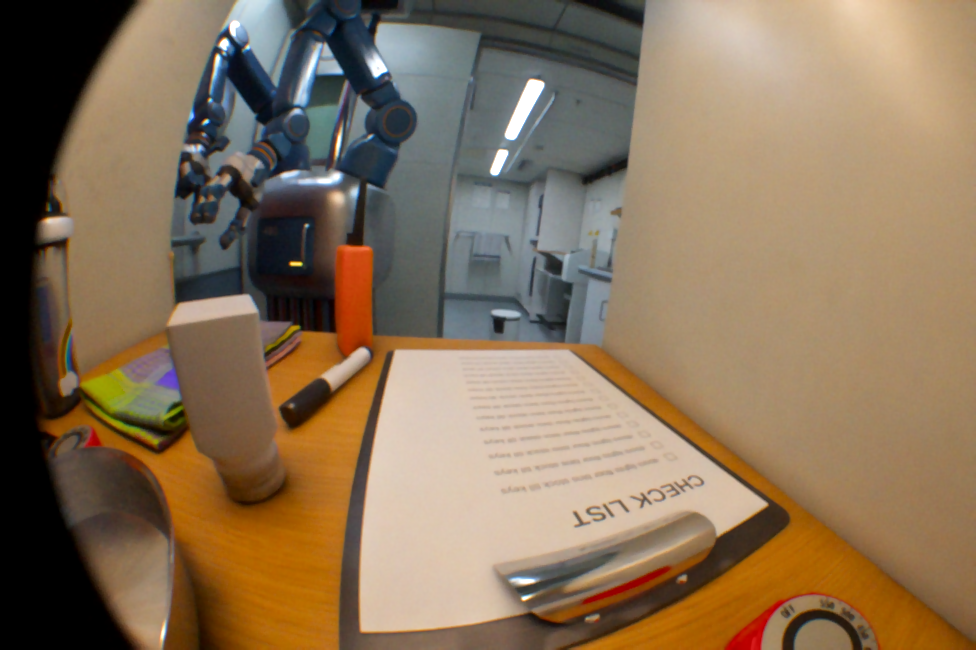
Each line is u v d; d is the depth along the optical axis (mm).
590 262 2679
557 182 4081
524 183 5185
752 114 200
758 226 208
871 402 124
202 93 207
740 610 89
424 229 1179
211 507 71
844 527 121
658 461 194
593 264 2687
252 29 410
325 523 101
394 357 297
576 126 2464
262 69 367
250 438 89
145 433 66
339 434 167
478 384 272
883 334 121
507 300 5639
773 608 69
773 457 184
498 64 1495
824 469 145
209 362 71
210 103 225
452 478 152
